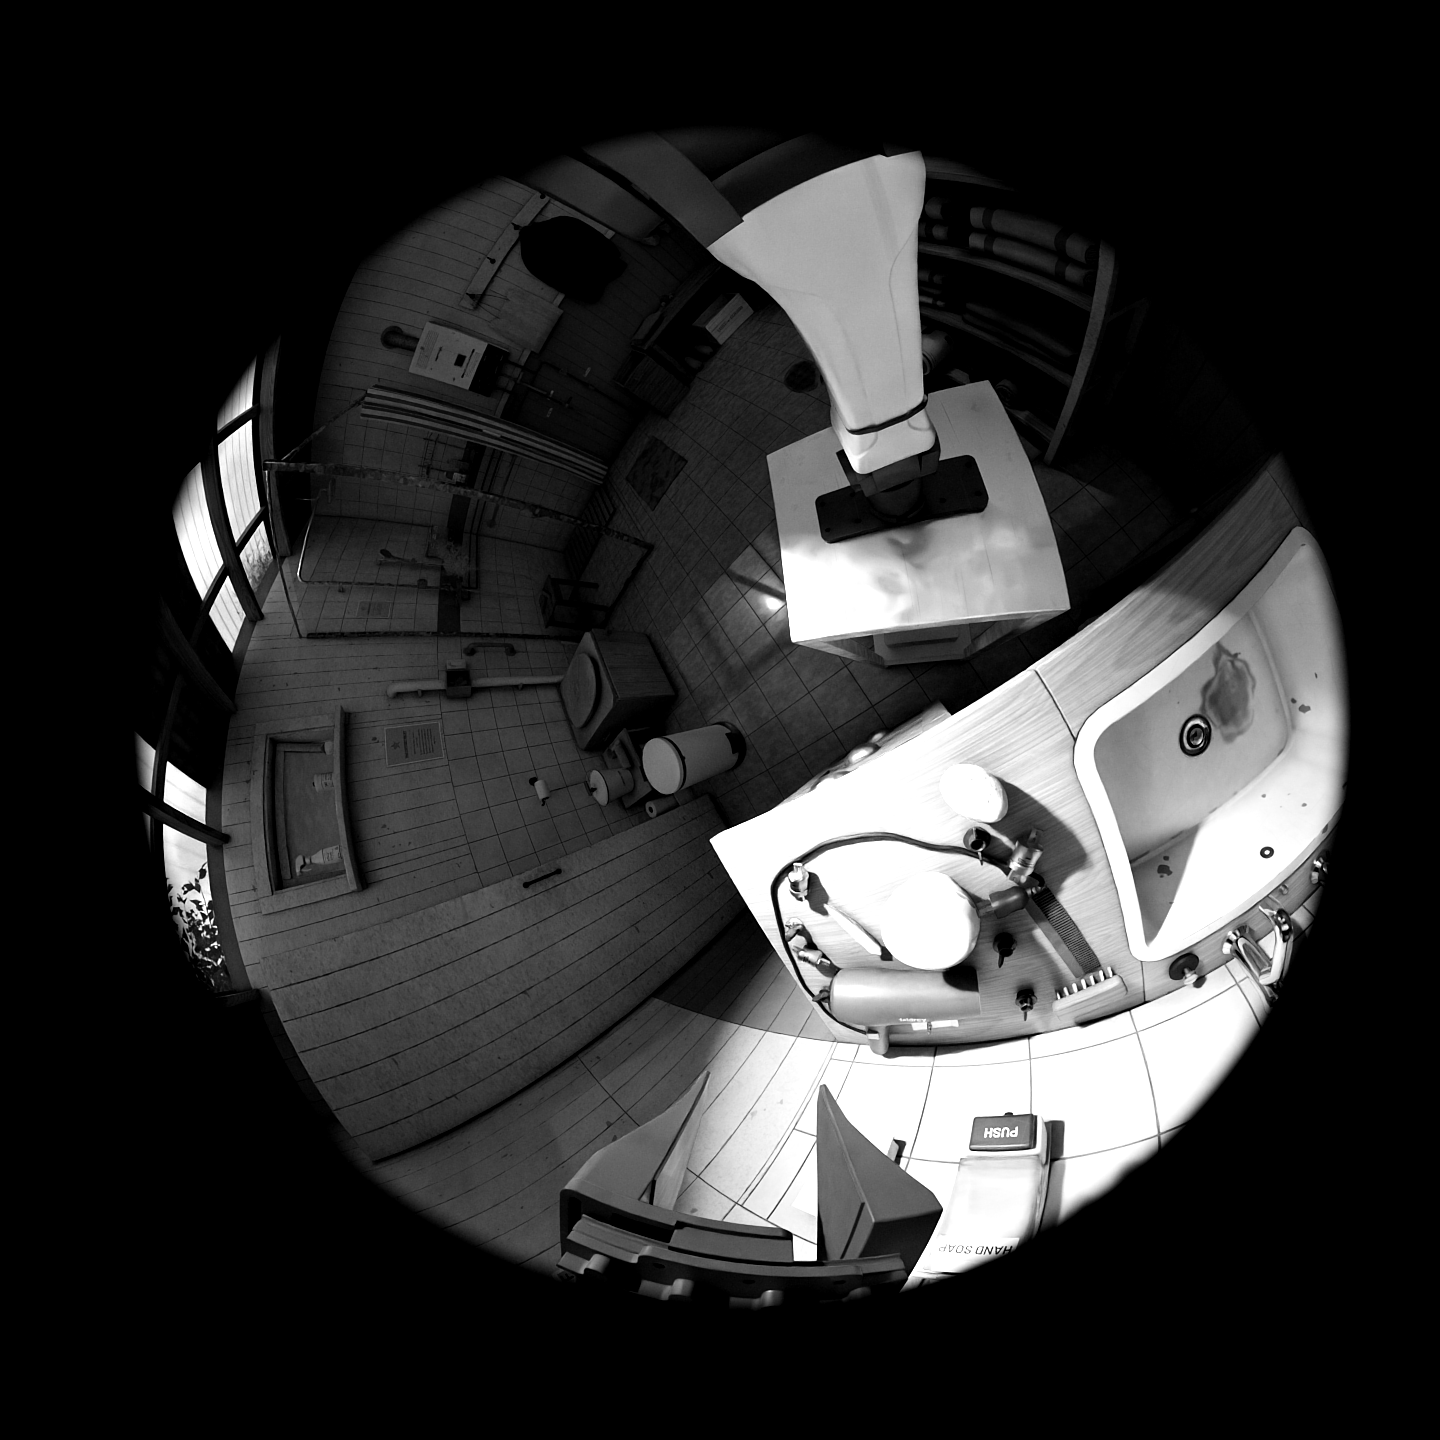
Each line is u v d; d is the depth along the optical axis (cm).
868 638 107.6
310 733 59.5
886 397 9.1
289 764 49.7
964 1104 14.7
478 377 79.8
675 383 134.0
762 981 68.2
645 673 160.4
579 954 74.3
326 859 46.9
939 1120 14.3
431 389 71.4
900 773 30.0
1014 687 22.4
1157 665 13.1
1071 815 19.3
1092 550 54.8
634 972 81.7
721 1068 39.6
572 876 89.2
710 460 139.8
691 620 159.9
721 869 136.2
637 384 124.7
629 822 167.1
